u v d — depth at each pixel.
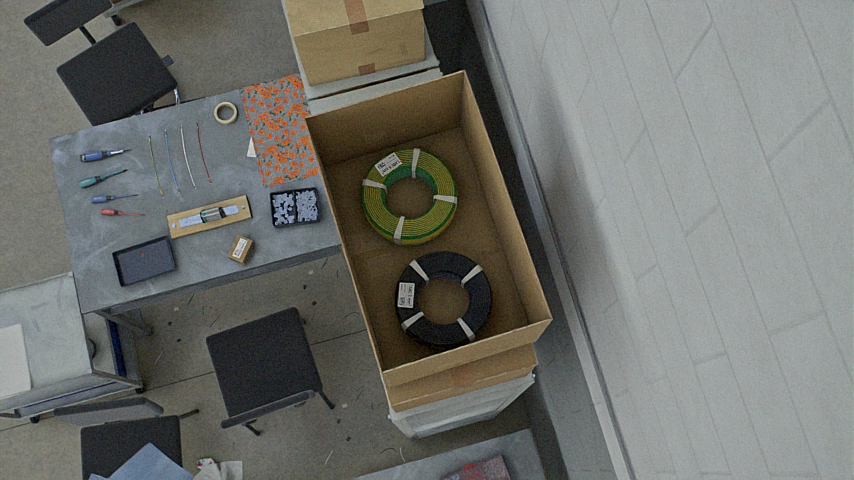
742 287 1.371
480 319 2.267
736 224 1.328
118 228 3.989
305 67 2.692
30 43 5.116
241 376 4.218
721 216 1.377
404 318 2.268
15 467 4.578
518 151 2.910
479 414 4.127
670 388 1.910
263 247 3.969
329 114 2.122
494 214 2.344
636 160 1.717
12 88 5.053
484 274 2.299
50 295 3.996
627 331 2.142
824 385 1.186
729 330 1.474
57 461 4.585
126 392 4.665
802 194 1.103
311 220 3.994
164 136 4.089
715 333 1.544
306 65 2.681
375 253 2.386
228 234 3.983
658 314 1.850
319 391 4.222
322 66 2.712
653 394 2.062
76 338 3.952
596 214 2.132
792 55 1.037
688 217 1.521
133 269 3.943
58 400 4.509
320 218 4.000
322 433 4.617
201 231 3.986
